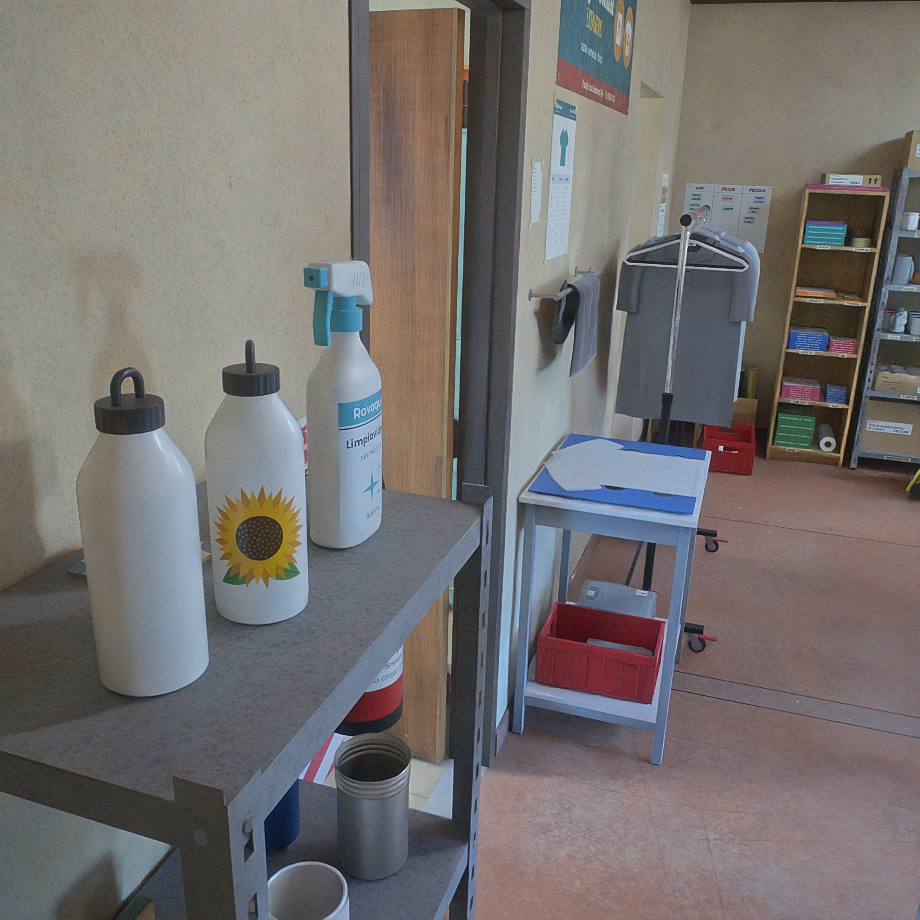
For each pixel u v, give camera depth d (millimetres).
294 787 993
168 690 573
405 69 1982
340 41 1136
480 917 2034
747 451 5047
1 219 664
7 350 686
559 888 2124
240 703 568
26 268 693
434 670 2445
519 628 2585
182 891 939
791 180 5265
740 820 2367
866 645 3277
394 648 690
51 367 733
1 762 518
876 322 4969
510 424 2252
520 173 2032
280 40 1000
